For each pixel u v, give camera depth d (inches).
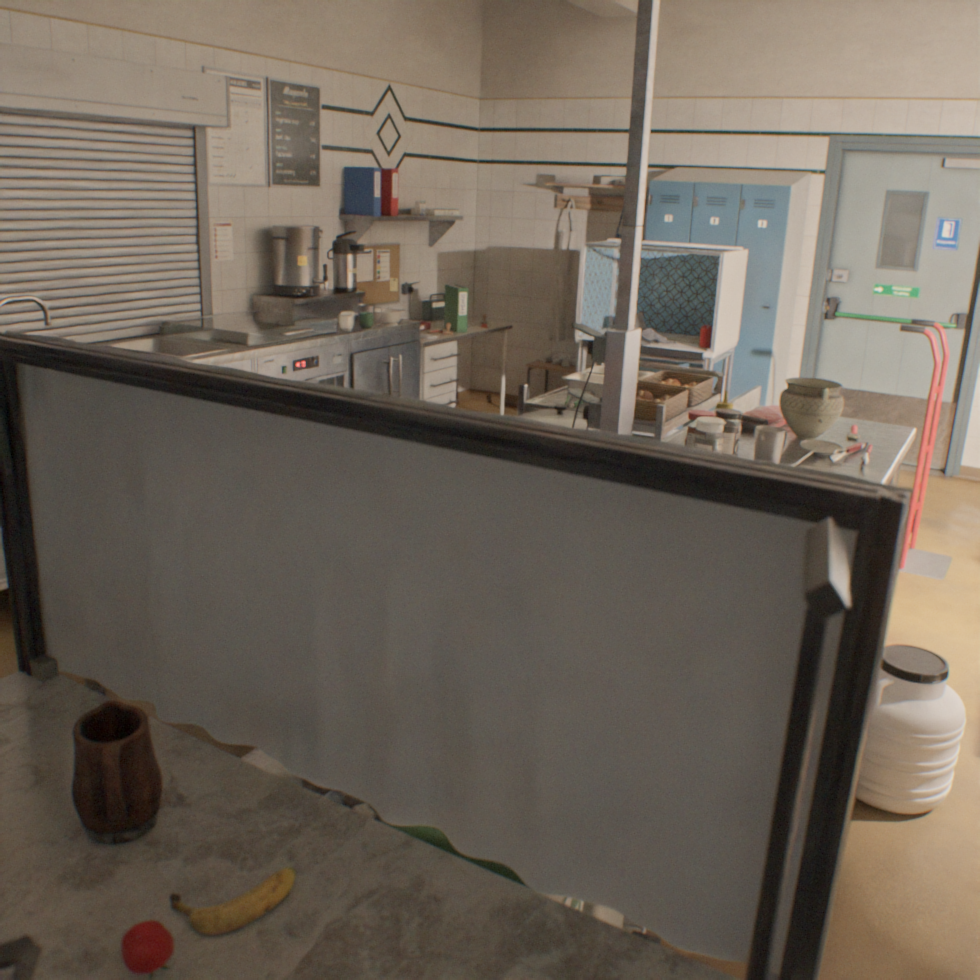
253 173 210.15
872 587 37.88
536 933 49.75
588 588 47.43
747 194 232.99
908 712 103.14
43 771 61.42
